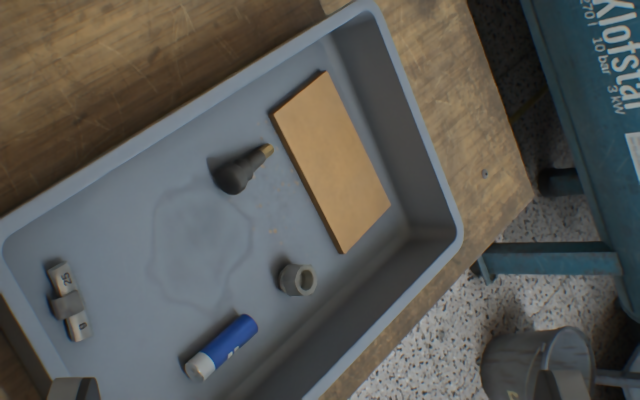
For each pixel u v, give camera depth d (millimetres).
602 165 1813
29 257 458
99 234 487
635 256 1869
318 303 600
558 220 2500
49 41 478
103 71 500
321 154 601
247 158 552
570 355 2229
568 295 2515
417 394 2034
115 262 493
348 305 604
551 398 158
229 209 551
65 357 469
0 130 456
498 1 2352
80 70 490
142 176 508
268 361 565
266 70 518
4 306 423
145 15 522
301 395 527
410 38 691
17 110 463
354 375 627
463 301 2173
